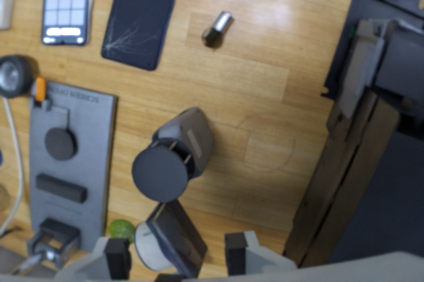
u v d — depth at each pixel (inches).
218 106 15.84
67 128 16.36
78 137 16.54
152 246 15.35
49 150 16.27
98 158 16.70
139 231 16.07
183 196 17.38
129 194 17.82
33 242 16.38
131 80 16.07
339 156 10.28
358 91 9.64
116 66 15.97
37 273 19.90
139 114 16.49
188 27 15.01
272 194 16.68
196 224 17.75
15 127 17.81
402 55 8.95
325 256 8.58
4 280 4.00
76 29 15.29
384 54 9.15
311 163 15.97
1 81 15.42
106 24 15.45
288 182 16.39
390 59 9.06
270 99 15.42
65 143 16.11
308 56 14.64
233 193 16.95
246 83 15.37
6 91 15.43
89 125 16.26
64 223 18.25
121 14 14.84
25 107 17.34
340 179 9.51
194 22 14.91
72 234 17.49
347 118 10.19
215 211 17.37
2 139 18.19
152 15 14.68
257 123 15.81
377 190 7.38
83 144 16.61
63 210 17.99
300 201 16.58
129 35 15.06
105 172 16.91
